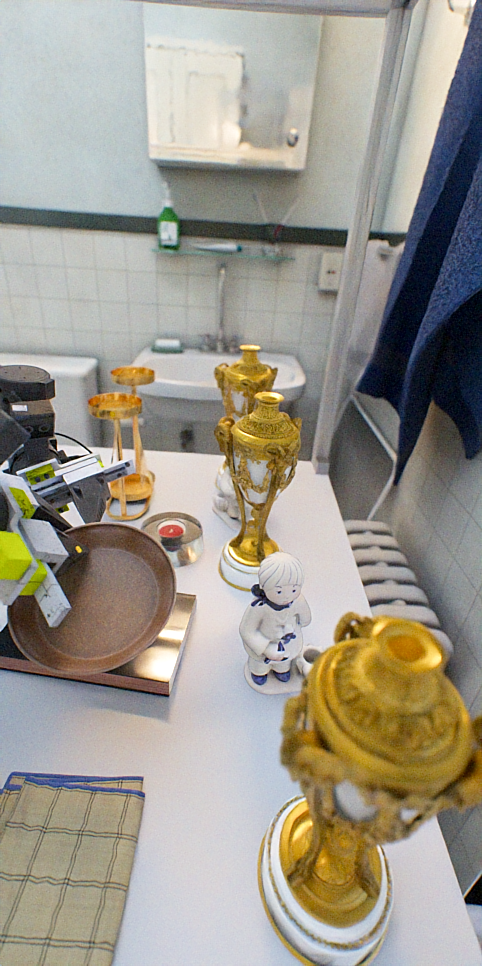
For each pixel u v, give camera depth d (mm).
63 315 1661
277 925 329
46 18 1270
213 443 1649
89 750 430
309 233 1519
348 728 219
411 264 860
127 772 415
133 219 1498
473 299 787
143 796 393
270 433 530
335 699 230
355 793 226
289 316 1663
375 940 308
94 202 1480
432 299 736
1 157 1422
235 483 602
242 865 360
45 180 1451
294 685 497
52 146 1407
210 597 620
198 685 499
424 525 1088
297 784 414
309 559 705
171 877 351
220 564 663
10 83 1336
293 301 1636
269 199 1475
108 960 306
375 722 215
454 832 898
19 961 305
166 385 1330
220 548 717
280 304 1642
